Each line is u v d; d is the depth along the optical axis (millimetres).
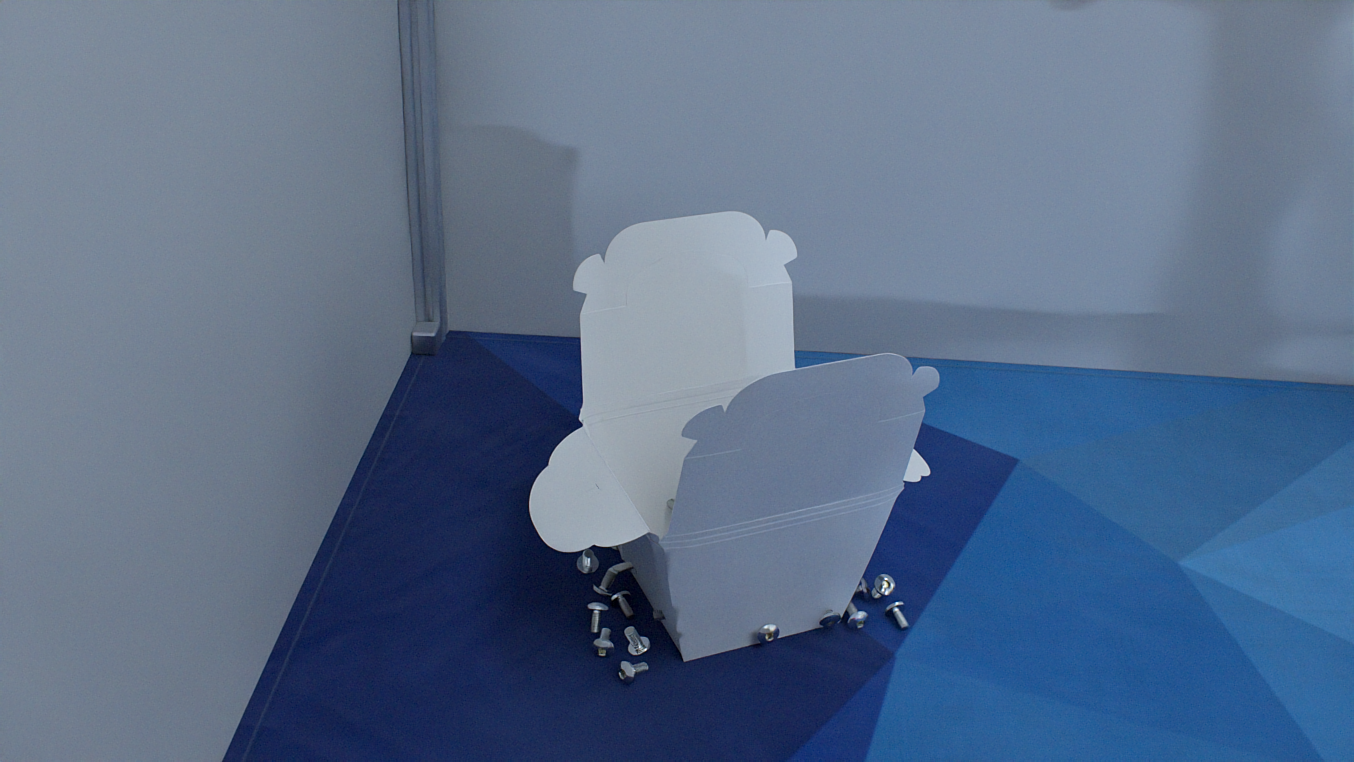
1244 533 823
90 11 456
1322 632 740
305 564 759
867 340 1003
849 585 725
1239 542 815
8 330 419
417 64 902
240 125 616
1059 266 962
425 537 798
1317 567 793
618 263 724
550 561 783
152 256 529
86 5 453
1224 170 916
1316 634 738
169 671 567
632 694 689
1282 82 881
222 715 633
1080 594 768
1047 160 923
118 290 500
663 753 654
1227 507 848
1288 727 673
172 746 571
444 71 919
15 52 408
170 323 552
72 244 460
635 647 713
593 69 913
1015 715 681
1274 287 958
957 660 718
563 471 713
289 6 668
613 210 964
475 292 1003
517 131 938
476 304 1008
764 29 891
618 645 722
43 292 441
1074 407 952
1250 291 961
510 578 768
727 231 742
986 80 898
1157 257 953
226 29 587
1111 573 786
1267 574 787
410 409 922
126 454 516
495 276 996
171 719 570
